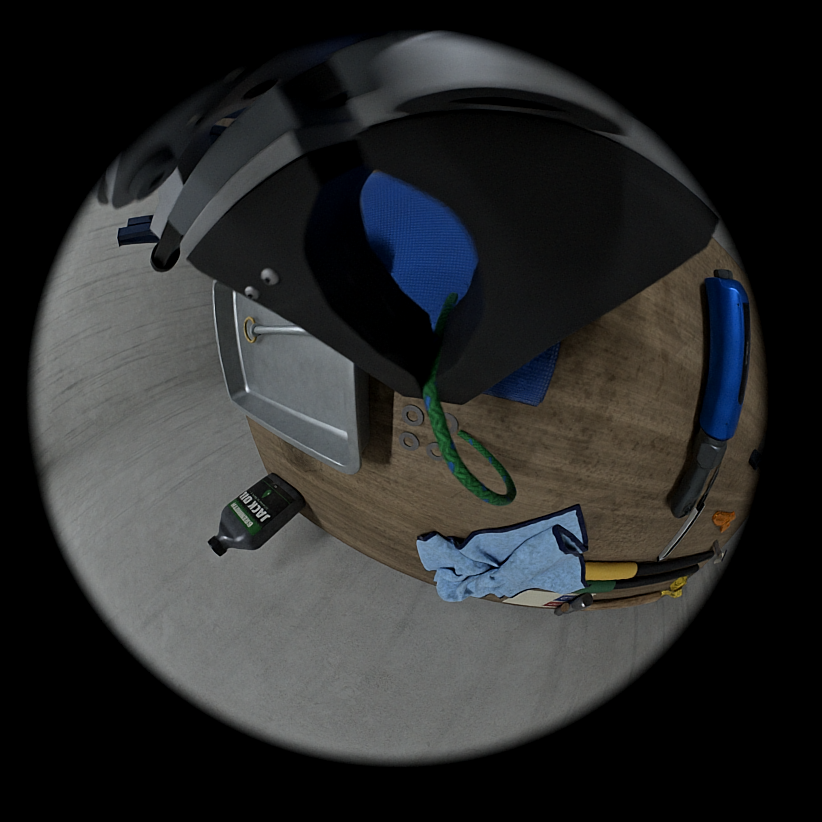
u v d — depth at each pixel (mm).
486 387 56
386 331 56
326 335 50
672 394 62
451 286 115
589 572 119
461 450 167
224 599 216
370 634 239
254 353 259
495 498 72
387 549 308
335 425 223
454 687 110
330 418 223
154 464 494
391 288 57
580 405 110
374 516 274
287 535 444
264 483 372
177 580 183
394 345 58
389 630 251
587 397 105
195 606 154
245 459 686
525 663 122
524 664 120
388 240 124
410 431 184
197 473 551
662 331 57
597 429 107
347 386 144
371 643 219
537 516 154
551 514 144
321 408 224
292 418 249
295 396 241
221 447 720
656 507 79
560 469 130
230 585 257
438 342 75
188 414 915
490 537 186
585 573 121
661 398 70
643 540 89
